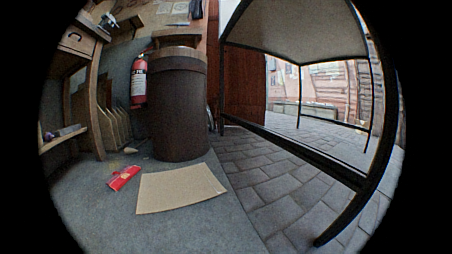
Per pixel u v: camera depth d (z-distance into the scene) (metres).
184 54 0.428
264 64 1.057
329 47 0.435
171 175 0.417
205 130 0.645
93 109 0.336
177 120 0.496
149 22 0.554
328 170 0.129
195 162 0.540
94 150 0.357
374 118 0.607
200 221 0.224
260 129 0.370
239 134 1.036
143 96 0.647
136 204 0.230
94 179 0.239
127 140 0.718
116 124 0.552
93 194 0.166
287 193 0.305
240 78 1.155
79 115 0.343
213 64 1.167
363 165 0.252
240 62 1.105
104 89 0.450
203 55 0.515
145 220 0.186
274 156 0.586
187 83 0.478
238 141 0.848
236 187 0.367
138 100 0.622
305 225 0.159
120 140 0.594
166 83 0.439
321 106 1.853
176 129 0.502
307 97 2.455
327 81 1.710
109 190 0.233
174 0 0.523
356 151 0.428
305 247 0.095
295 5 0.216
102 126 0.459
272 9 0.313
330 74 1.562
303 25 0.354
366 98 0.761
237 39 0.736
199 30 0.647
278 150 0.663
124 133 0.697
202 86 0.563
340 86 1.376
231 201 0.300
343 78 1.232
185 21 0.663
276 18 0.384
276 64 3.447
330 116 1.654
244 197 0.315
